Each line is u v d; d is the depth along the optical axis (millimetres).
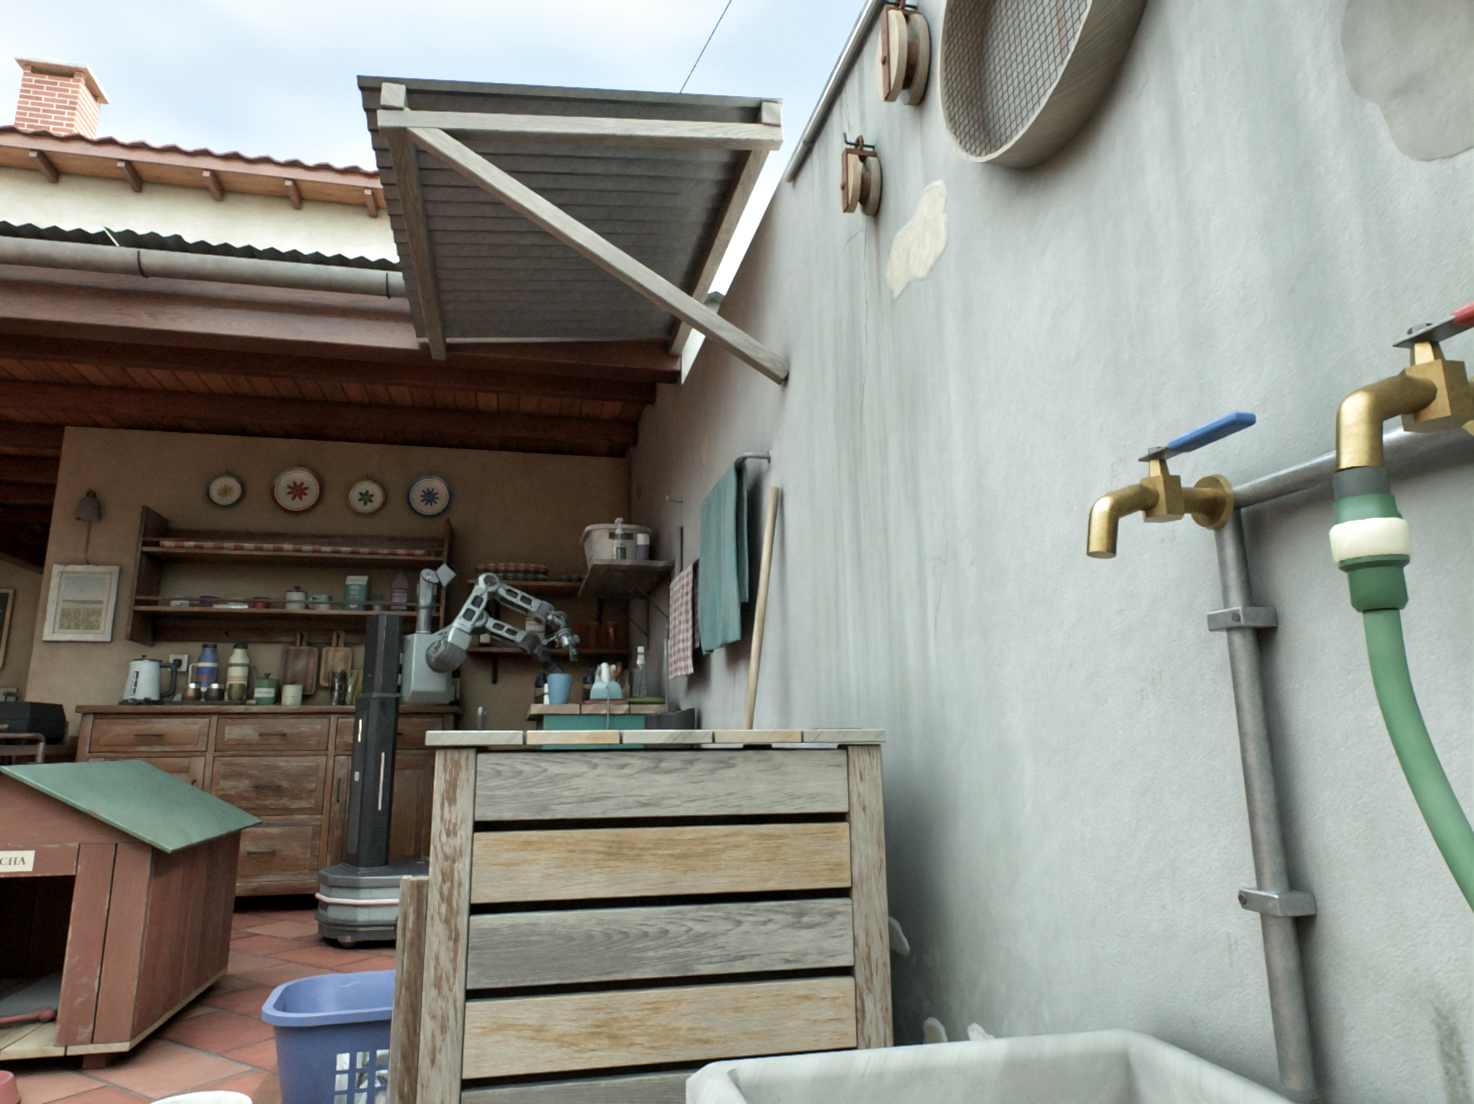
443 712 4348
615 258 2144
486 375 4222
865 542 1656
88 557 4571
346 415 4700
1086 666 1003
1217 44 846
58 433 4999
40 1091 1999
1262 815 727
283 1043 1691
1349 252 701
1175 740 864
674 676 3154
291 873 4084
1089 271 1025
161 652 4554
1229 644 763
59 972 2698
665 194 2692
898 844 1466
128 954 2172
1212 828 814
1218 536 780
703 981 1209
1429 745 479
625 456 5565
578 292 3228
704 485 3131
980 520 1246
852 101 1816
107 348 3891
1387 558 497
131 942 2178
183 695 4241
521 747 4827
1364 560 502
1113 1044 841
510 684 4881
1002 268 1214
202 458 4782
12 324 3230
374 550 4587
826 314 1923
